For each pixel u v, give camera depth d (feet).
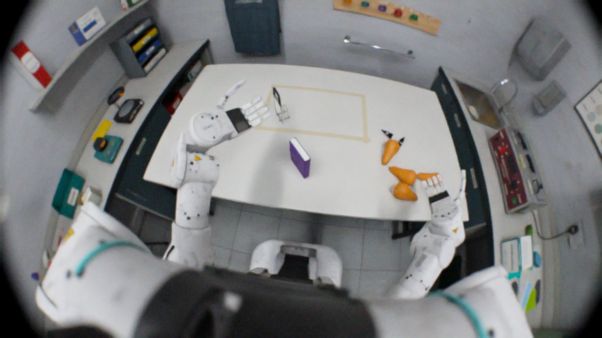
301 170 2.328
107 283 0.174
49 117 1.251
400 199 2.338
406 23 2.973
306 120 2.863
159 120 3.068
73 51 1.381
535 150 2.186
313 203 2.285
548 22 1.122
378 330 0.207
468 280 0.406
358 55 4.009
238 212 4.736
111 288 0.170
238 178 2.390
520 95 2.550
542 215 1.783
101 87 2.438
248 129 1.766
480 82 3.567
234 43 3.765
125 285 0.191
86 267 0.171
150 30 2.944
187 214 1.090
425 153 2.694
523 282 1.366
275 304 0.260
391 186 2.420
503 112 2.884
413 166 2.576
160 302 0.189
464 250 4.022
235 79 3.295
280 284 0.378
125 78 3.058
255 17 3.173
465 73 3.541
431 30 2.917
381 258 4.309
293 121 2.845
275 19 3.202
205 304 0.242
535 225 1.803
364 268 4.195
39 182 1.117
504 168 2.113
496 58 2.777
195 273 0.299
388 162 2.515
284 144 2.651
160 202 3.356
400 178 2.383
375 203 2.307
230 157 2.525
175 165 1.057
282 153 2.584
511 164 1.956
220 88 3.176
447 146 2.790
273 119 2.851
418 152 2.694
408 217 2.226
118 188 2.181
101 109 2.565
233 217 4.665
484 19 2.163
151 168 2.379
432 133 2.896
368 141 2.735
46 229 1.150
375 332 0.204
